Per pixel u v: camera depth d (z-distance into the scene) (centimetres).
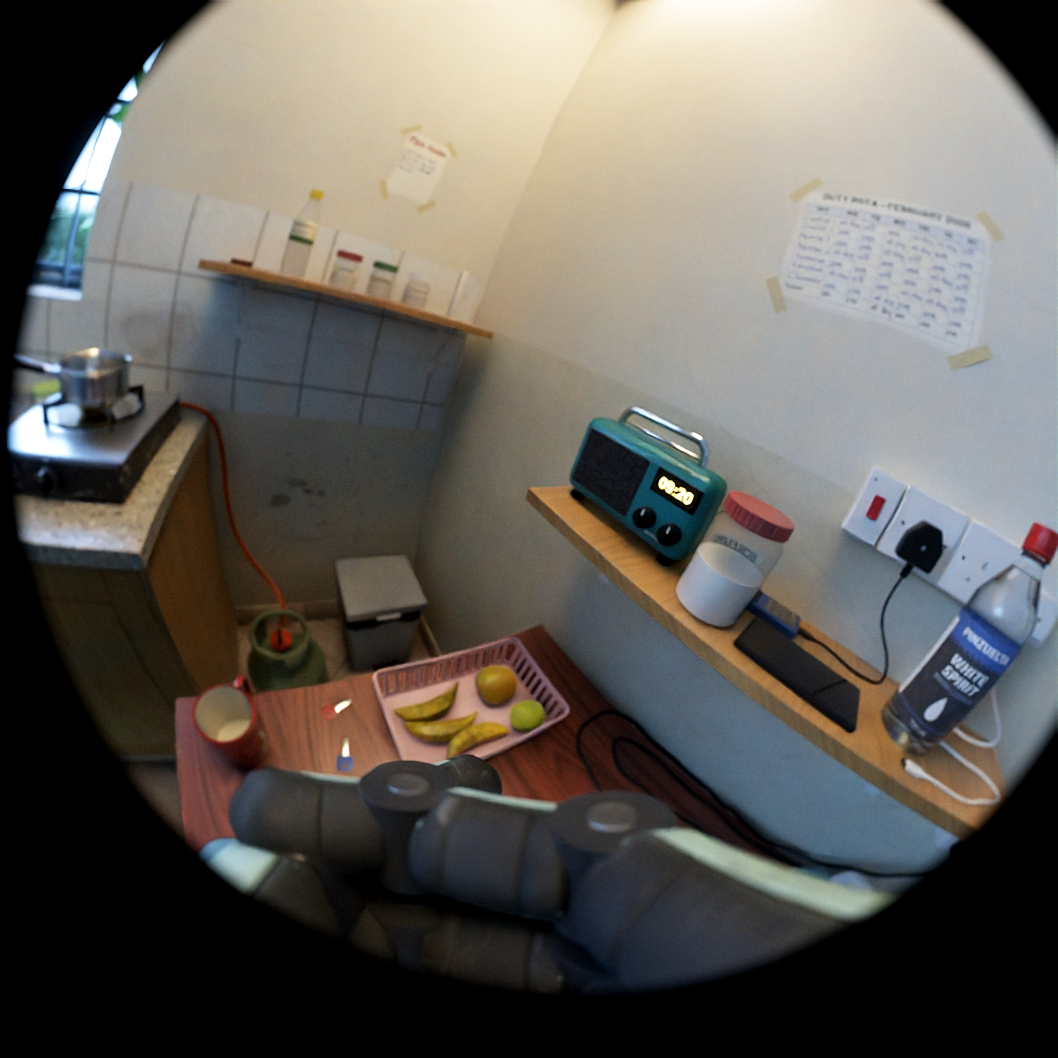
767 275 43.6
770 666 25.0
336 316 77.8
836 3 24.5
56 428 17.0
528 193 93.7
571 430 70.3
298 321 71.1
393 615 91.9
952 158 20.9
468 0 50.2
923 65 18.5
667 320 56.0
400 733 34.5
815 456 38.1
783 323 42.0
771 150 41.6
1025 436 18.4
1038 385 17.1
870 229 32.0
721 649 27.3
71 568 14.7
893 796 11.6
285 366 73.0
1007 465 20.0
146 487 31.2
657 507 40.3
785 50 35.8
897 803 17.9
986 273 21.0
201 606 47.1
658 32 59.1
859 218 32.9
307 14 30.4
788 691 22.8
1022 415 18.8
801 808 27.1
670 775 39.7
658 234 58.2
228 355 60.8
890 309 31.1
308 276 68.1
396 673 39.8
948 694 13.8
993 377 21.6
